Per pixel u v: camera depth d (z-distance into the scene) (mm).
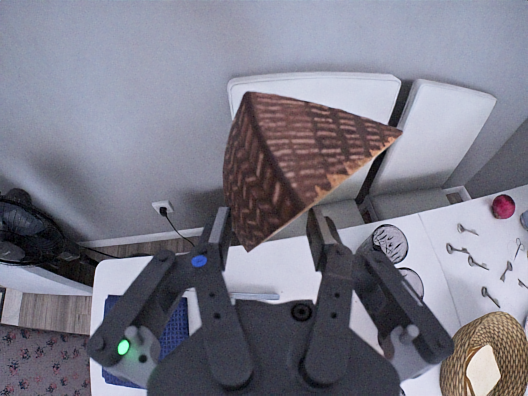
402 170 755
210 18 381
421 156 699
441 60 491
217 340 55
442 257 420
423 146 658
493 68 482
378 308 90
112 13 310
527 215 417
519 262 380
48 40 294
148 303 74
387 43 460
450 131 607
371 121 114
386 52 485
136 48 398
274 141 82
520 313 306
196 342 61
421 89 489
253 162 89
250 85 444
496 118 721
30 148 521
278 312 73
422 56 487
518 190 519
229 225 134
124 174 757
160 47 413
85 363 480
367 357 55
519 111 668
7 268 555
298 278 420
